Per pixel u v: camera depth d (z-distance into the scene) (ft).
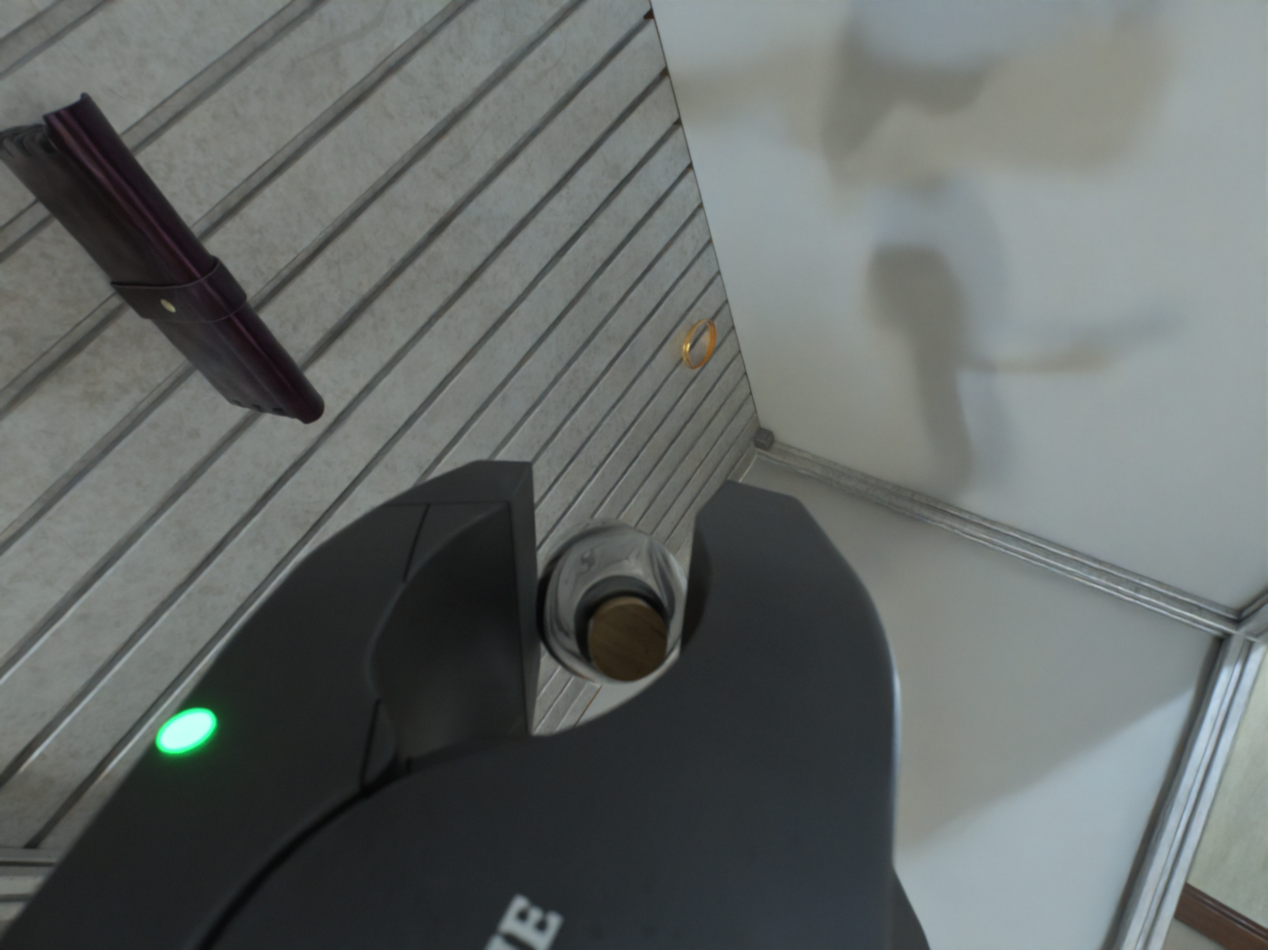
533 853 0.170
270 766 0.188
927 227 1.908
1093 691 2.558
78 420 1.182
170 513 1.365
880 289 2.218
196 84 1.162
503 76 1.597
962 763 2.575
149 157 1.120
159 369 1.251
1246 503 2.031
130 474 1.280
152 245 0.985
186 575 1.478
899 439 2.878
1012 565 2.915
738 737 0.204
